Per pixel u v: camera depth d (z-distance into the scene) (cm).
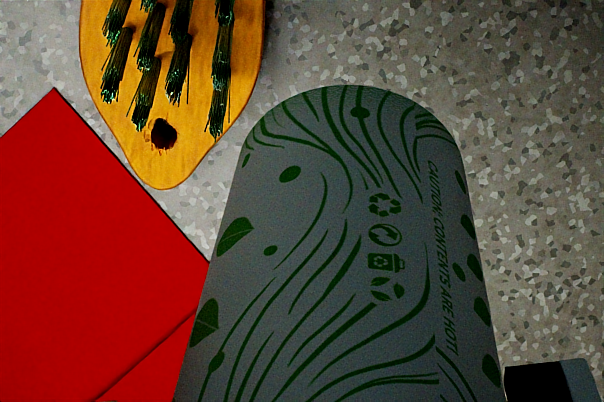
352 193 31.3
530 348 54.3
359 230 30.4
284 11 50.5
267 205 31.8
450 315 29.6
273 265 30.0
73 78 51.2
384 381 27.3
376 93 34.1
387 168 32.1
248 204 32.4
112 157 51.9
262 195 32.2
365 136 32.8
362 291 29.0
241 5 48.6
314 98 34.1
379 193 31.4
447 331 29.1
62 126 51.6
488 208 52.7
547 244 53.1
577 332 54.1
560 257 53.2
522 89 51.4
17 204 52.4
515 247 53.1
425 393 27.4
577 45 50.9
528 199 52.6
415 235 30.8
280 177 32.3
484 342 30.2
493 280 53.5
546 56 51.0
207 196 52.5
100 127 51.7
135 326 53.9
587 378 27.5
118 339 54.0
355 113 33.4
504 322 54.0
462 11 50.5
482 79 51.3
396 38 50.8
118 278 53.3
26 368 54.3
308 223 30.7
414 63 51.1
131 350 54.1
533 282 53.5
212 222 52.8
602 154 52.1
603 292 53.6
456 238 31.8
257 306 29.3
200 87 49.5
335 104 33.8
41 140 51.7
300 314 28.6
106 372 54.4
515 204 52.6
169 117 49.8
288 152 32.9
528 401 27.1
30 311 53.6
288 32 50.7
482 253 53.2
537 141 51.9
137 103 45.4
